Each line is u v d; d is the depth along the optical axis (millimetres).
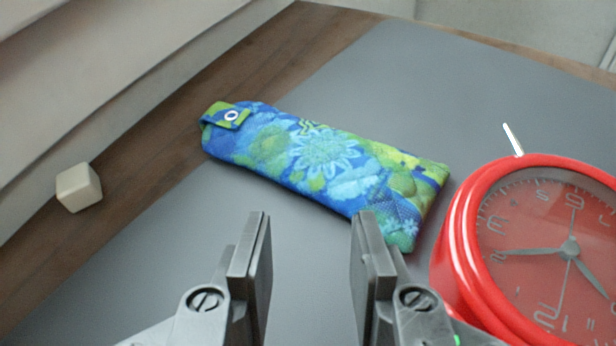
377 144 222
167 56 319
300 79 318
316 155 216
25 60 209
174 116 300
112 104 303
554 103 264
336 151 214
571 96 269
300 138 224
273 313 176
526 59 309
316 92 296
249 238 101
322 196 206
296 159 216
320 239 203
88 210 238
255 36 384
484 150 237
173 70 351
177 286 190
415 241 187
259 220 112
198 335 69
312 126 236
